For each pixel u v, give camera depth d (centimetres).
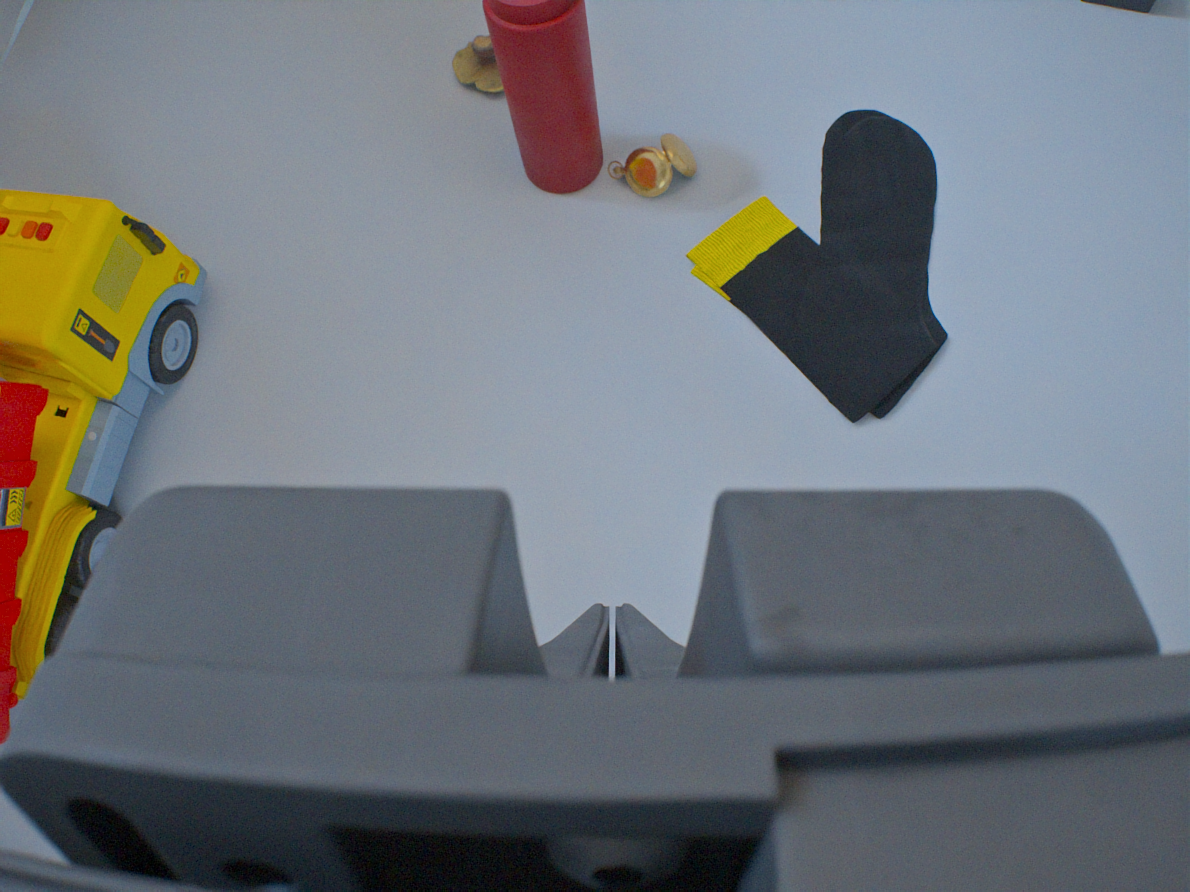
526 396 55.7
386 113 63.4
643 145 60.8
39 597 47.2
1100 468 51.7
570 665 9.8
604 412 55.1
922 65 61.7
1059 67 61.2
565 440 54.7
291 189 62.0
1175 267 55.5
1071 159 58.6
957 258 56.6
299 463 55.5
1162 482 51.0
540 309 57.5
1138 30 62.2
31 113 67.6
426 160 61.8
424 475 54.7
